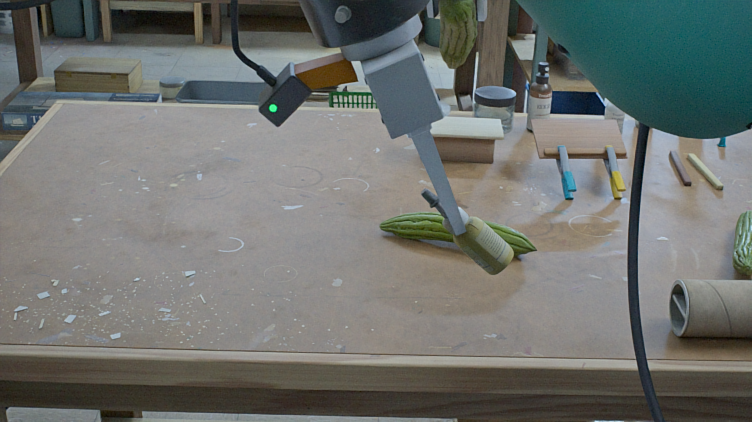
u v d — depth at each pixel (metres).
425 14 4.733
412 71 0.726
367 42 0.741
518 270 1.111
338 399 1.023
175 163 1.366
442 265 1.116
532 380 0.939
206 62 4.384
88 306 1.005
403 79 0.728
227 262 1.104
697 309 0.958
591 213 1.260
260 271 1.088
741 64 0.390
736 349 0.971
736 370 0.938
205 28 4.931
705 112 0.408
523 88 3.461
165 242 1.144
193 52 4.525
